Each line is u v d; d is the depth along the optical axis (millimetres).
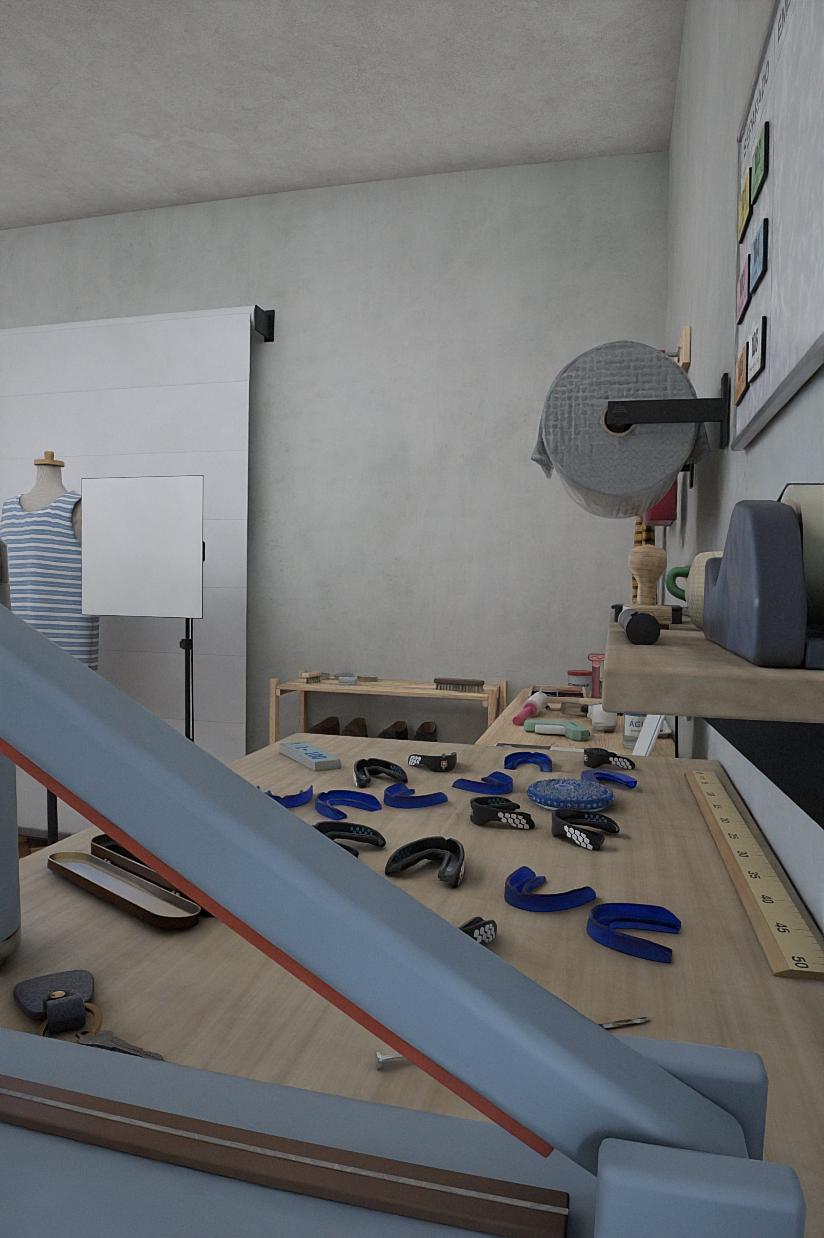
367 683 2729
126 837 223
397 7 1900
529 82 2192
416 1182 213
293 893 202
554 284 2641
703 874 627
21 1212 204
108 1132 230
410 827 741
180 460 2879
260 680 2980
